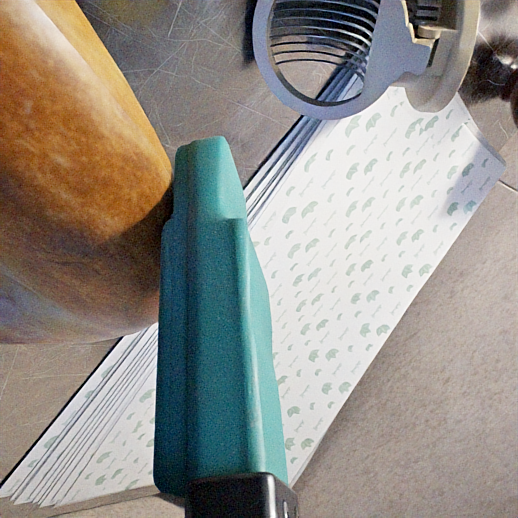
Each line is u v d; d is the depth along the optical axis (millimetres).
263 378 76
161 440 69
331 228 550
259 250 496
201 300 79
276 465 75
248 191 445
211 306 78
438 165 605
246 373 71
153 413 579
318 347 700
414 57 307
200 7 311
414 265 682
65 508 626
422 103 363
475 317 682
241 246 84
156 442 70
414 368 710
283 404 722
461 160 621
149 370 518
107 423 536
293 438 731
